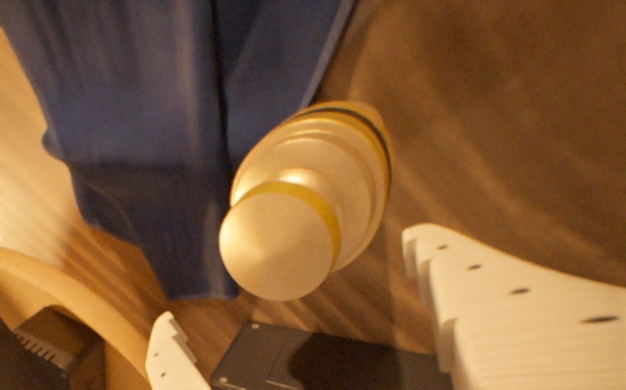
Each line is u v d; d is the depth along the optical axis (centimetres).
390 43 12.8
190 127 15.4
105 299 29.0
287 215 9.8
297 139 10.5
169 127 16.0
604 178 13.3
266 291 11.9
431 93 13.0
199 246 20.4
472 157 13.5
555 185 13.5
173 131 16.0
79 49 16.6
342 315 19.7
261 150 11.5
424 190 14.3
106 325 19.7
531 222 14.1
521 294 6.6
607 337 5.8
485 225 14.4
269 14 13.4
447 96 12.9
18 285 27.4
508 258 7.2
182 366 9.7
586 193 13.6
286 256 10.5
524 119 12.9
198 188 17.3
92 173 18.5
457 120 13.1
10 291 28.7
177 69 14.9
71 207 23.7
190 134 15.5
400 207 15.0
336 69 13.4
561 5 12.0
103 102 17.0
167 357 10.3
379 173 10.6
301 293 11.4
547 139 13.0
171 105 15.7
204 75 14.2
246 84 14.5
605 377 5.4
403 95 13.2
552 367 5.6
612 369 5.4
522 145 13.1
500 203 14.0
